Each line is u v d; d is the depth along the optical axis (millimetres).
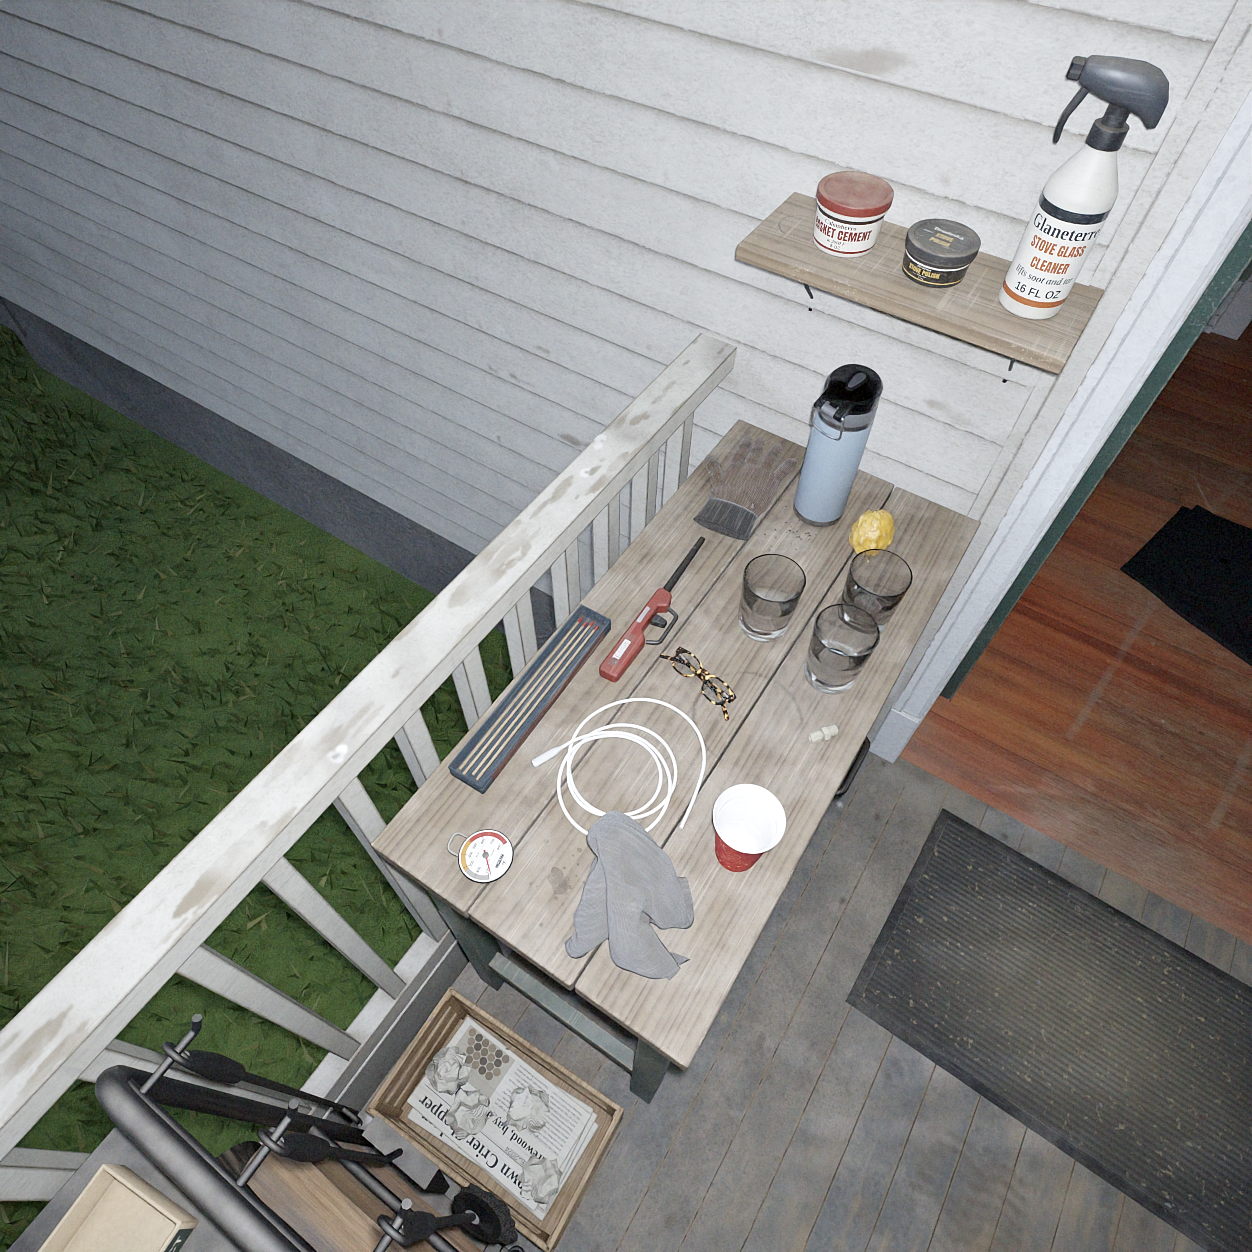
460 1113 1391
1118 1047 1554
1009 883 1734
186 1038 681
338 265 1779
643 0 1038
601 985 880
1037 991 1609
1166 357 1185
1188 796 1864
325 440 2415
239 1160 1112
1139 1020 1582
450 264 1580
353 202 1618
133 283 2394
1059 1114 1488
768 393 1366
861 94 979
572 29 1121
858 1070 1529
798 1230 1387
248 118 1617
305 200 1691
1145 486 2447
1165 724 1972
